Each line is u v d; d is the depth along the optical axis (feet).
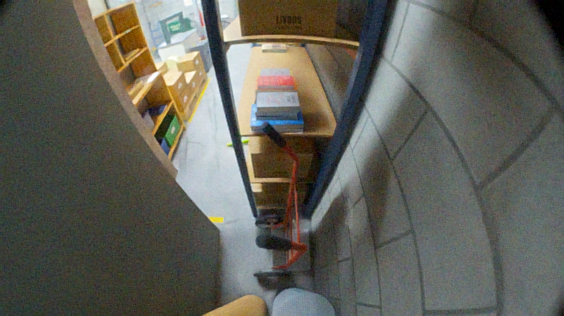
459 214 0.671
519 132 0.241
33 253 0.416
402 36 0.935
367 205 1.925
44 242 0.538
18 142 0.343
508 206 0.328
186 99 7.400
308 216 5.228
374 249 1.686
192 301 2.841
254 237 5.014
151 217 2.014
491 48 0.249
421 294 0.863
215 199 5.644
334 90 2.850
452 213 0.730
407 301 0.993
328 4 1.165
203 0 0.968
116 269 1.264
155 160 2.133
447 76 0.645
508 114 0.288
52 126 0.628
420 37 0.749
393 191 1.419
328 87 3.160
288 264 3.092
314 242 4.636
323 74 3.379
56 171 0.708
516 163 0.281
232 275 4.462
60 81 0.597
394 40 1.054
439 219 0.841
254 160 3.327
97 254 1.062
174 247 2.530
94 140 1.096
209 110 8.007
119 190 1.460
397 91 1.220
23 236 0.361
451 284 0.619
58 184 0.729
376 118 1.648
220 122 7.505
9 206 0.277
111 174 1.345
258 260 4.677
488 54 0.286
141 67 4.548
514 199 0.293
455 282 0.592
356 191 2.237
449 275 0.658
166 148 6.056
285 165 3.455
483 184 0.502
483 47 0.297
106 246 1.195
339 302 2.464
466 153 0.619
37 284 0.368
